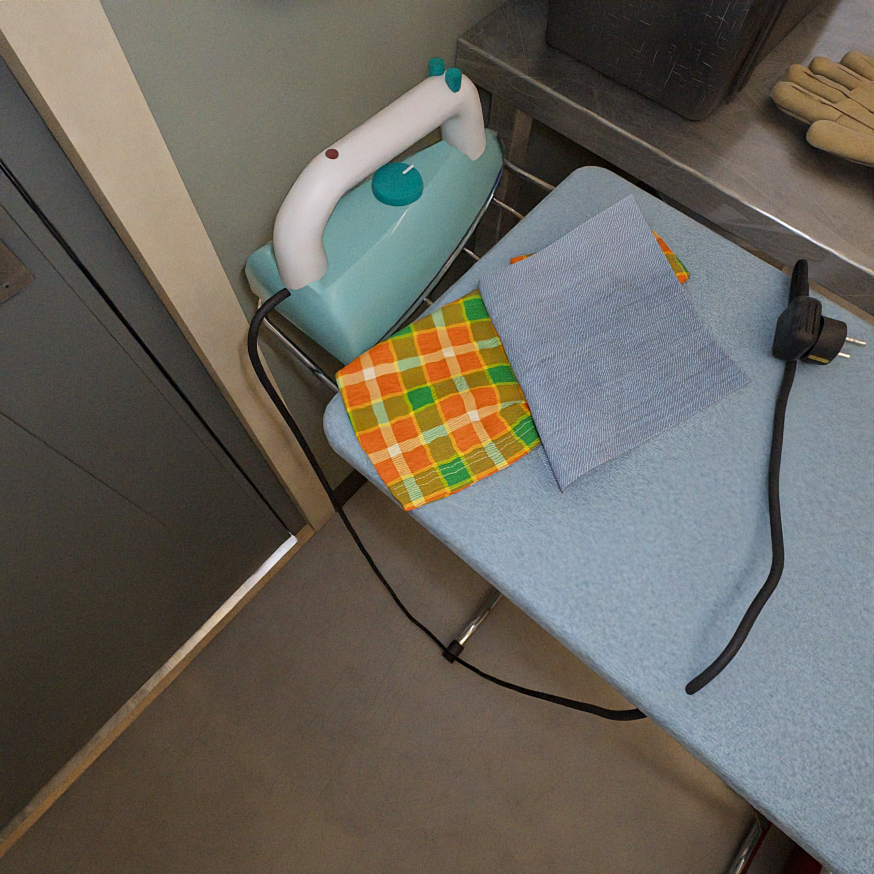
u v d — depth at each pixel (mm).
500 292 482
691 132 588
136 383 637
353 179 404
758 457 449
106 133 414
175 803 1103
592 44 603
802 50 643
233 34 441
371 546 1304
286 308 475
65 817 1090
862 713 378
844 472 445
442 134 493
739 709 378
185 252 534
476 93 458
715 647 393
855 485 441
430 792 1118
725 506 432
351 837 1086
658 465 444
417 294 506
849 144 552
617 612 401
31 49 350
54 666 865
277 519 1177
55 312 508
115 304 548
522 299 479
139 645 1044
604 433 439
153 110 429
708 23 517
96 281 518
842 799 359
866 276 527
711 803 1119
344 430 451
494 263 518
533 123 908
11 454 562
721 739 371
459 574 1283
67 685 930
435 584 1274
